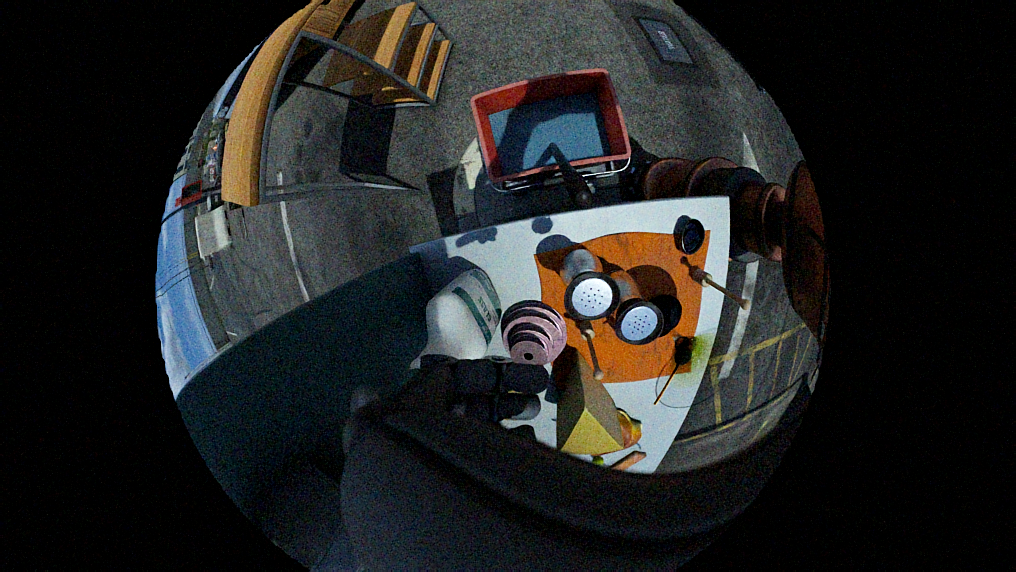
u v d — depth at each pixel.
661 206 0.223
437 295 0.237
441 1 0.652
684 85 0.603
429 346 0.195
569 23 0.629
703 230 0.202
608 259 0.266
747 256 0.392
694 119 0.676
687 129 0.719
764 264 0.781
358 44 0.526
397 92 0.957
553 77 0.346
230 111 0.589
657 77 0.646
